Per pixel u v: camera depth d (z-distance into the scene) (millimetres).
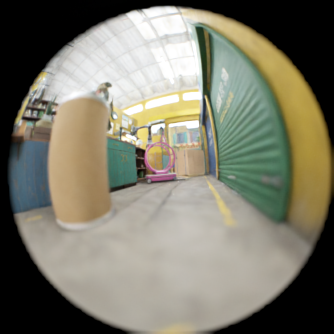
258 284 68
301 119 110
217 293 109
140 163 2934
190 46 1853
